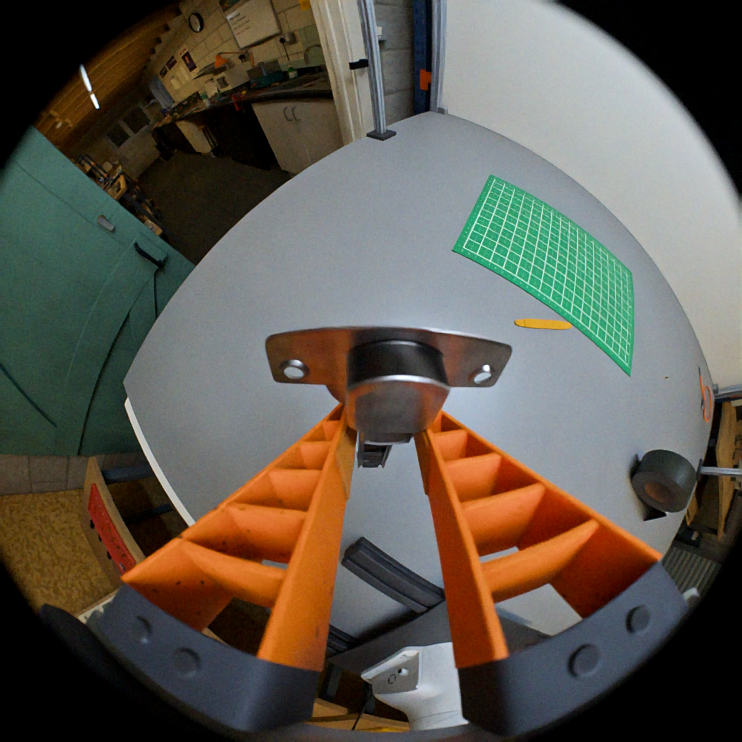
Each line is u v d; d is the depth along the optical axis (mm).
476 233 347
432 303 334
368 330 50
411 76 464
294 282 366
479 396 302
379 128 410
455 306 329
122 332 471
